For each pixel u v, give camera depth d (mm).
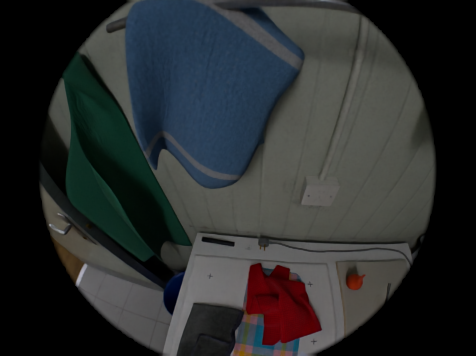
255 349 422
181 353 408
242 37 201
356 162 408
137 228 650
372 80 283
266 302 487
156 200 642
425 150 349
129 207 609
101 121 415
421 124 311
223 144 267
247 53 212
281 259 623
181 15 172
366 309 450
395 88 281
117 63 322
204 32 188
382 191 459
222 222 684
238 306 518
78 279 1241
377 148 373
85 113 380
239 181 510
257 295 511
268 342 431
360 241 658
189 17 175
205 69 213
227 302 528
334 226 604
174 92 243
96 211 546
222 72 215
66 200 482
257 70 225
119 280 1277
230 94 230
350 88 287
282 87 252
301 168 446
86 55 310
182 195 598
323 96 319
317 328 438
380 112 318
